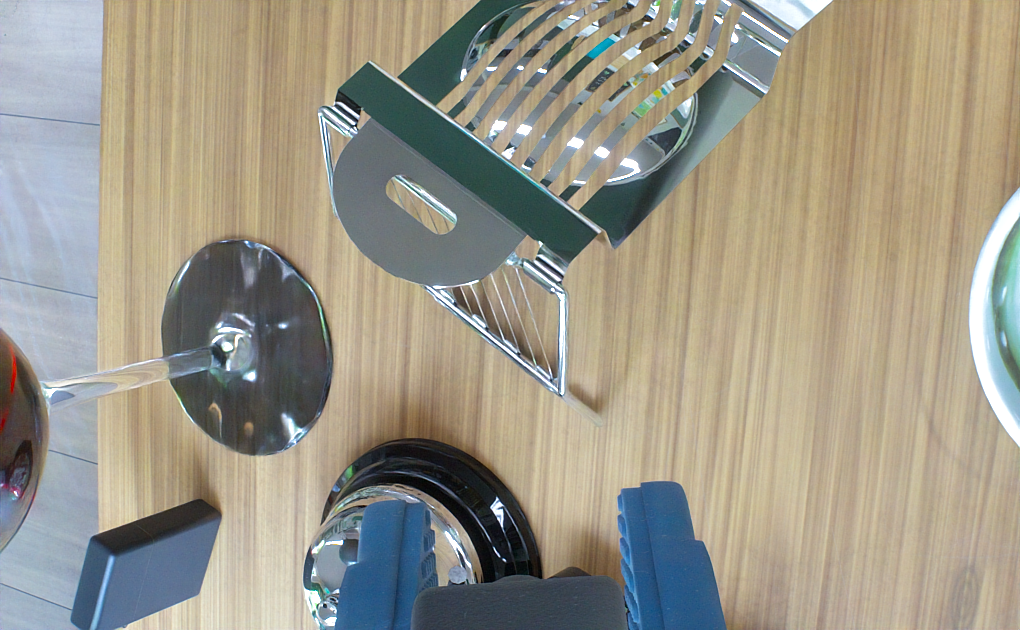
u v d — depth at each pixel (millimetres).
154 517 558
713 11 453
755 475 467
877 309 440
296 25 529
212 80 551
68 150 1638
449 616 191
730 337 465
